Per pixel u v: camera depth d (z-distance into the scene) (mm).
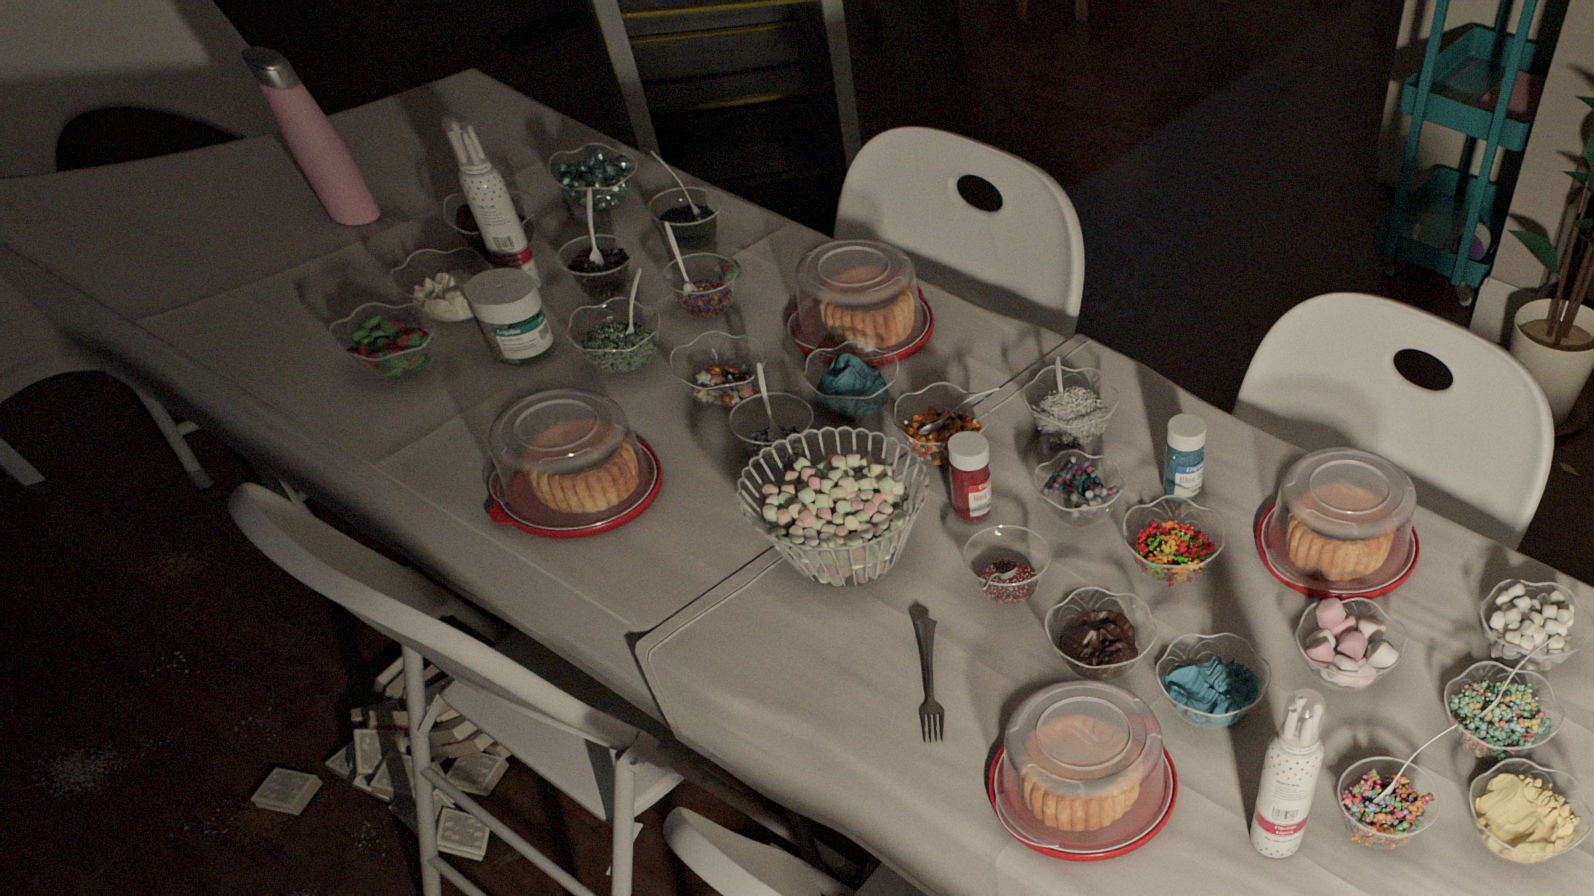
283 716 2302
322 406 1639
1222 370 3022
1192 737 1378
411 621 1309
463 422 1634
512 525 1526
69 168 3199
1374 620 1427
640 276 1839
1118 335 3087
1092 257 3280
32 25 2151
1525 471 1662
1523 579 1541
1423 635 1481
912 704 1389
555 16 3888
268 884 2095
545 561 1493
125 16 2196
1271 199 3480
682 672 1399
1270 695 1418
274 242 1833
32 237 1773
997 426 1669
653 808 2216
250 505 1377
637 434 1633
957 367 1743
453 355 1714
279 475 1839
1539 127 2751
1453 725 1234
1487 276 3116
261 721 2293
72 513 2568
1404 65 3307
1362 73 3935
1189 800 1327
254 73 1746
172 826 2154
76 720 2275
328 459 1651
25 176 1841
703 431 1642
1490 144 2862
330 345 1712
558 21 3873
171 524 2571
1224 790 1337
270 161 1943
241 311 1739
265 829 2158
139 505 2596
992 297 1992
